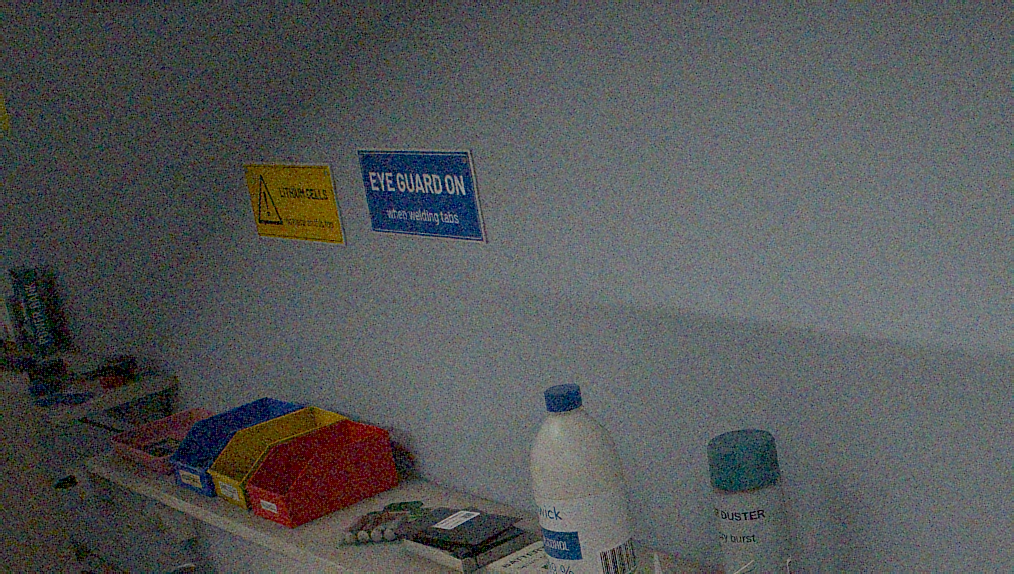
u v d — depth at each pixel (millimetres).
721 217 1458
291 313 2138
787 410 1492
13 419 2343
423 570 1741
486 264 1756
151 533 2866
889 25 1237
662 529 1703
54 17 2387
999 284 1258
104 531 3068
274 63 1934
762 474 1408
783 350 1465
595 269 1620
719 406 1560
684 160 1464
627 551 1524
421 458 2021
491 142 1667
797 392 1473
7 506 2364
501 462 1885
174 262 2362
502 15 1575
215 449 2164
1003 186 1219
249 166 2070
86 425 2925
